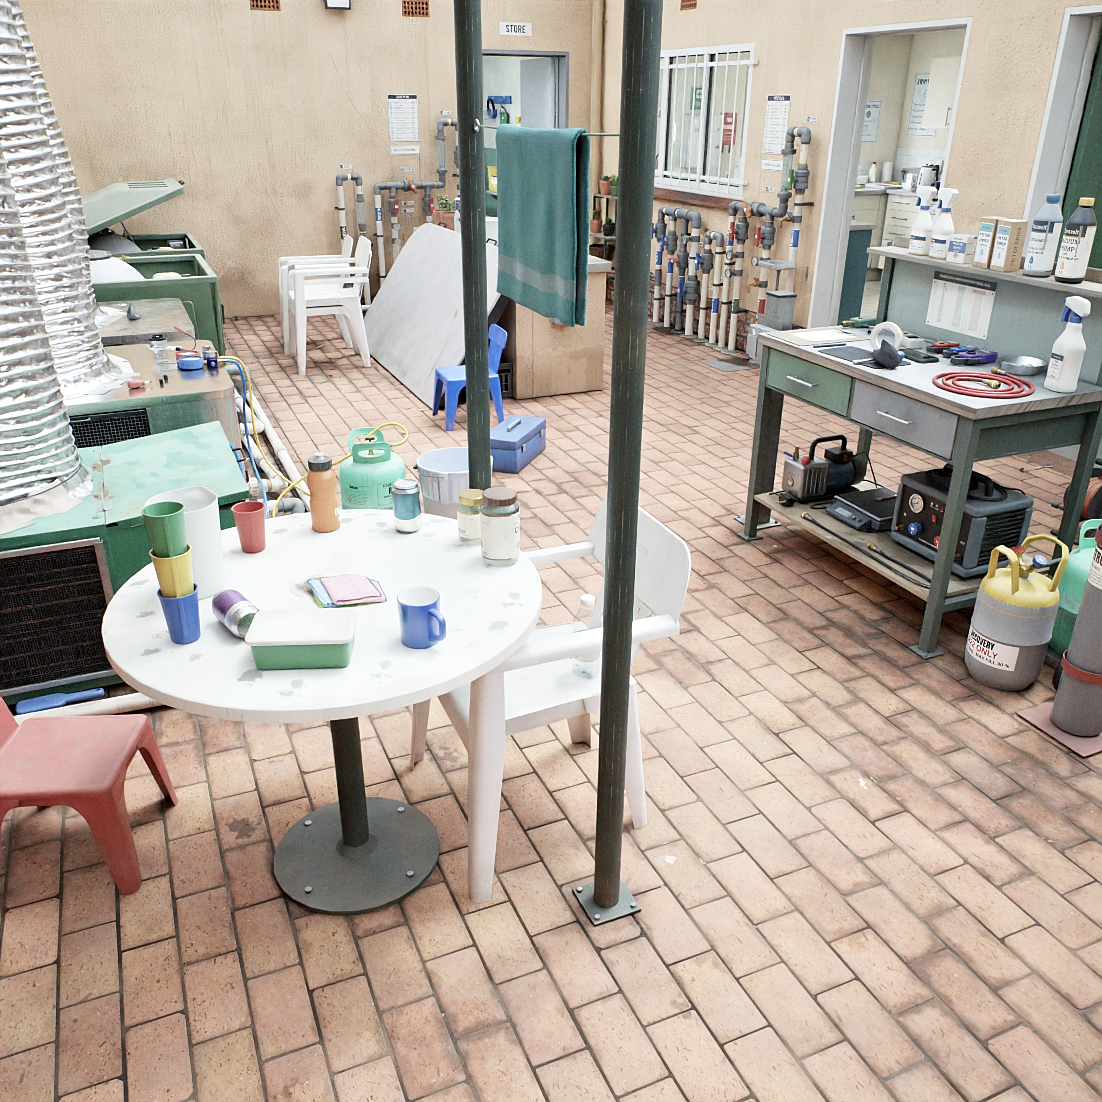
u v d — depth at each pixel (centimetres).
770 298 383.9
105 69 716.7
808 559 391.5
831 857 236.2
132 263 640.0
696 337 763.0
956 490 298.6
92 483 307.2
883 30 544.0
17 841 239.4
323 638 171.9
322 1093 179.0
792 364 362.2
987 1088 180.9
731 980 202.7
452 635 187.2
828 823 247.3
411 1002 197.5
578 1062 185.2
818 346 354.3
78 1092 178.9
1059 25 446.8
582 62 855.0
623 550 181.2
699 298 763.1
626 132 151.1
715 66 687.1
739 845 240.0
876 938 213.3
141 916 217.7
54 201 358.4
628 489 176.0
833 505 381.1
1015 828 246.3
